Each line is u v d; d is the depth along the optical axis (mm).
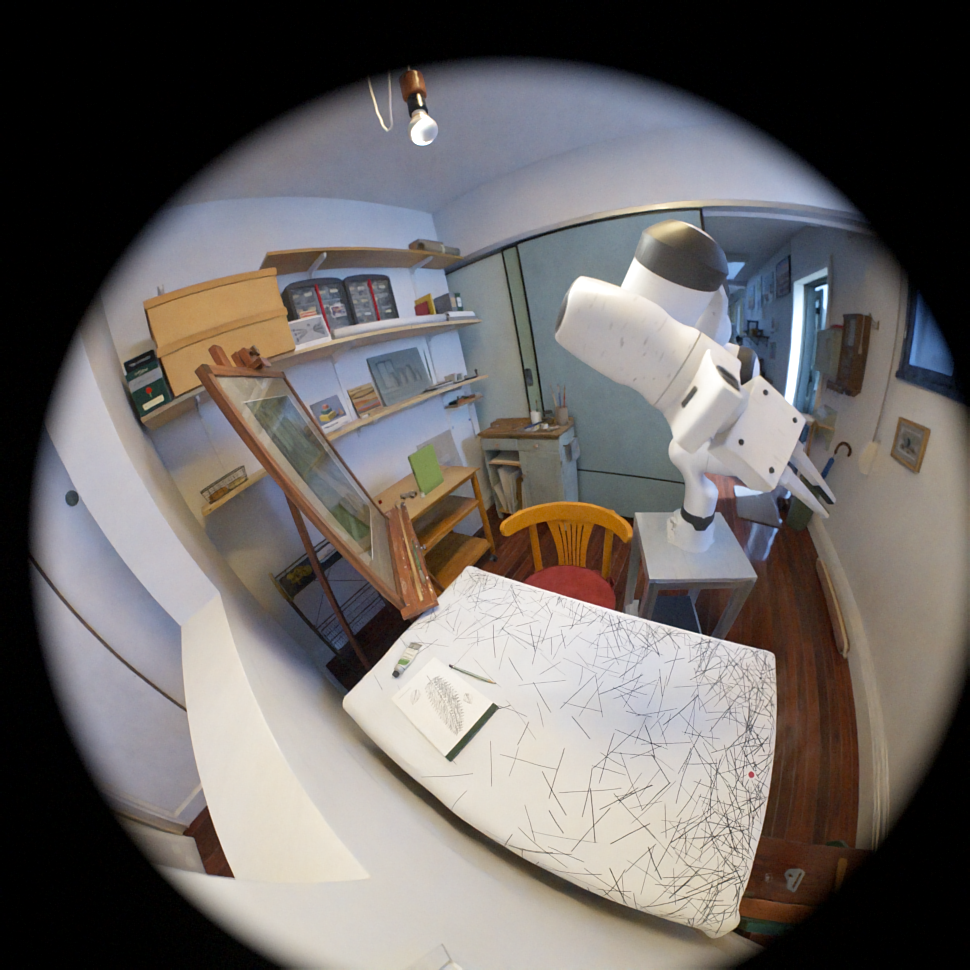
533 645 651
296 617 1406
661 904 198
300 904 66
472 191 1157
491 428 2182
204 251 504
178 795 384
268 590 1246
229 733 248
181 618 454
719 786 318
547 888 323
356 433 1535
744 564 790
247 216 562
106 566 312
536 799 384
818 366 1254
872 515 881
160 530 397
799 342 1834
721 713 419
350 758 437
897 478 670
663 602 1262
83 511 248
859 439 996
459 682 592
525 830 342
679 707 457
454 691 575
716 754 364
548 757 443
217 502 817
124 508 313
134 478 324
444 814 515
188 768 443
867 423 895
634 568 1280
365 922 82
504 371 2078
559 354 1728
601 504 2290
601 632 642
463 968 63
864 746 521
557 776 411
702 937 187
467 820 375
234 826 151
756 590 1421
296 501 512
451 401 2069
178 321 453
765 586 1420
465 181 1033
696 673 501
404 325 1315
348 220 972
